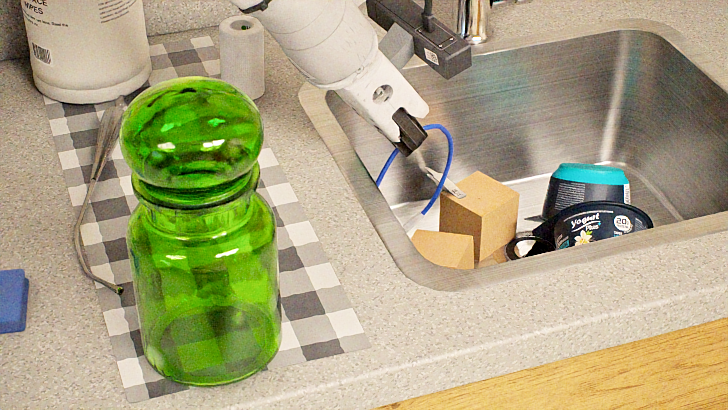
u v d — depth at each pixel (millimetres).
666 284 1034
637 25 1391
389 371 955
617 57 1403
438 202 1415
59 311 1010
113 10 1213
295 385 941
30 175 1164
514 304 1014
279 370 954
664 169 1409
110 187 1147
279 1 1002
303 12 1007
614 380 1089
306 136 1216
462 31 1359
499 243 1342
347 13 1049
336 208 1121
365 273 1047
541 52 1366
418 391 979
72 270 1052
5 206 1125
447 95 1353
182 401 928
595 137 1453
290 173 1165
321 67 1064
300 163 1179
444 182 1329
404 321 998
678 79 1355
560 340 1001
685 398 1139
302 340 980
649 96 1412
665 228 1092
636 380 1100
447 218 1337
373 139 1351
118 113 1206
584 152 1459
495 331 988
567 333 999
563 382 1067
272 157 1185
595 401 1097
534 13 1419
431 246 1247
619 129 1451
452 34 1126
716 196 1320
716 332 1099
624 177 1320
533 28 1391
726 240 1081
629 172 1461
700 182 1344
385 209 1116
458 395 1031
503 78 1367
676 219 1388
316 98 1269
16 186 1150
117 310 1009
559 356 1012
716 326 1094
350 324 994
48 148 1201
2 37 1320
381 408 1009
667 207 1405
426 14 1118
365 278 1042
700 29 1387
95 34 1216
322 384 942
